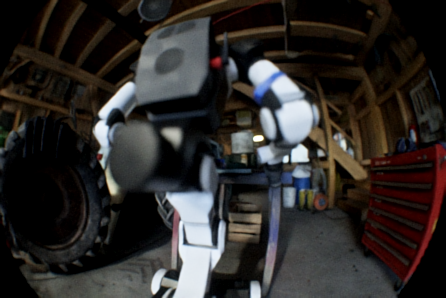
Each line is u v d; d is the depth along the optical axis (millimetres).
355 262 506
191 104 305
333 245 892
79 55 1882
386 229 337
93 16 1034
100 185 738
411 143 240
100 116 371
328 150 2144
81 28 1134
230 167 906
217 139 6396
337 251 771
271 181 625
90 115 2977
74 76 2114
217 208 2784
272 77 289
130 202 1175
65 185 559
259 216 1314
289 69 2449
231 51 386
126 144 184
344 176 2641
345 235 977
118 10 1221
